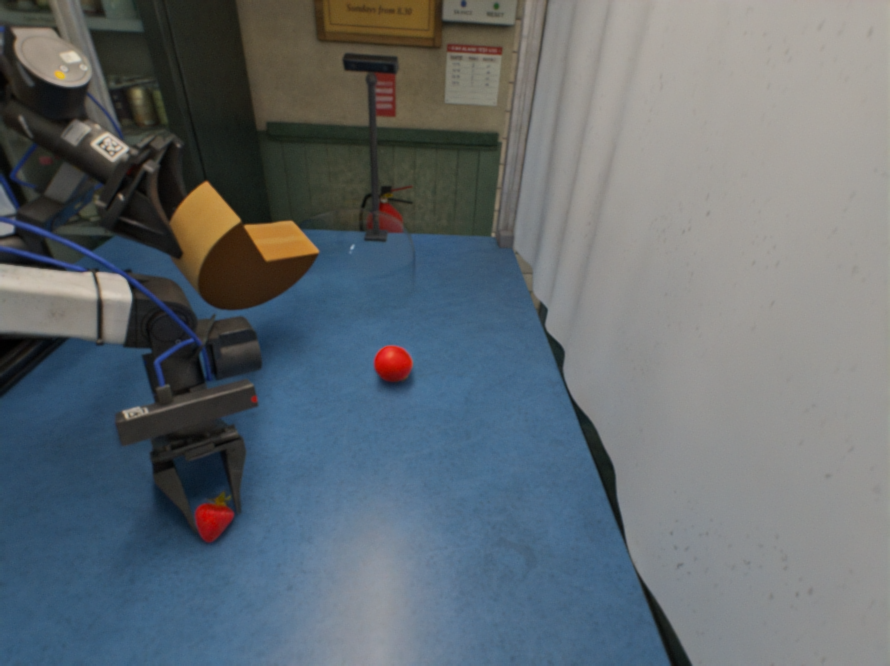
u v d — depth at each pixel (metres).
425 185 2.013
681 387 0.451
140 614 0.450
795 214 0.317
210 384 0.735
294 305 0.950
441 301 0.997
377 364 0.721
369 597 0.475
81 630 0.436
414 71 1.768
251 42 1.693
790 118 0.328
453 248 1.241
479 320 0.940
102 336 0.453
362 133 1.869
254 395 0.490
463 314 0.957
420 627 0.454
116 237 1.183
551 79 0.983
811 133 0.309
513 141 1.146
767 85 0.354
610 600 0.486
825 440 0.300
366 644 0.439
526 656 0.438
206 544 0.513
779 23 0.346
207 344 0.528
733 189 0.389
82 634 0.433
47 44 0.445
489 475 0.614
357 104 1.823
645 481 0.512
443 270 1.125
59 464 0.592
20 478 0.571
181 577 0.482
